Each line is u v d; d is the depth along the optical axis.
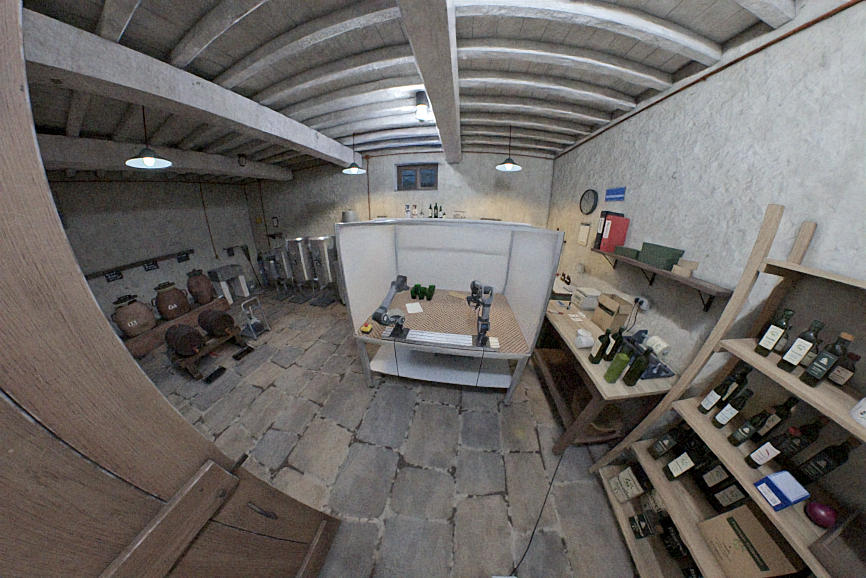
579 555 0.455
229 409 1.139
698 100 0.464
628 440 0.675
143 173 1.350
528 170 2.601
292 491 0.746
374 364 1.701
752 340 0.326
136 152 0.773
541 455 1.051
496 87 1.117
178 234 2.091
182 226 2.142
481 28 0.661
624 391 0.692
